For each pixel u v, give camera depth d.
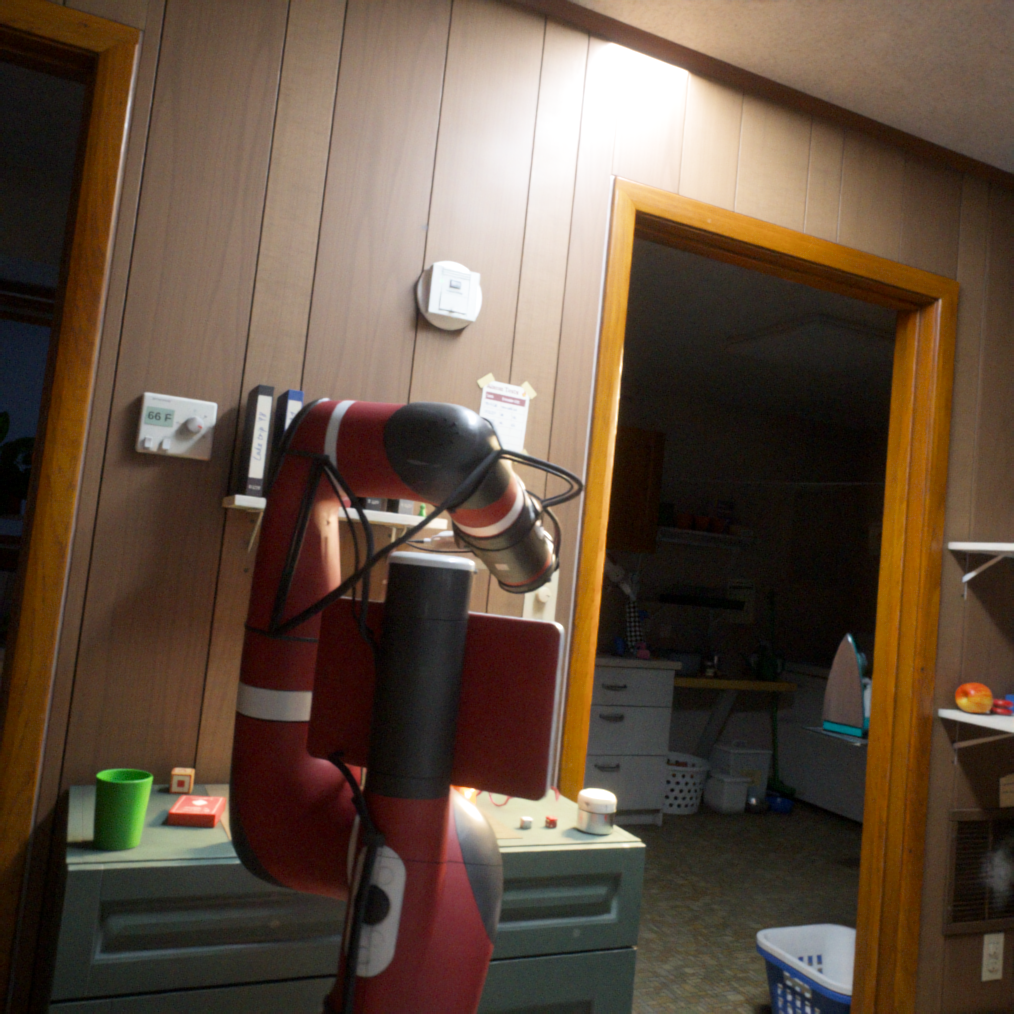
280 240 1.653
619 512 5.101
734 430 5.846
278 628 0.938
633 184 1.956
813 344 4.085
